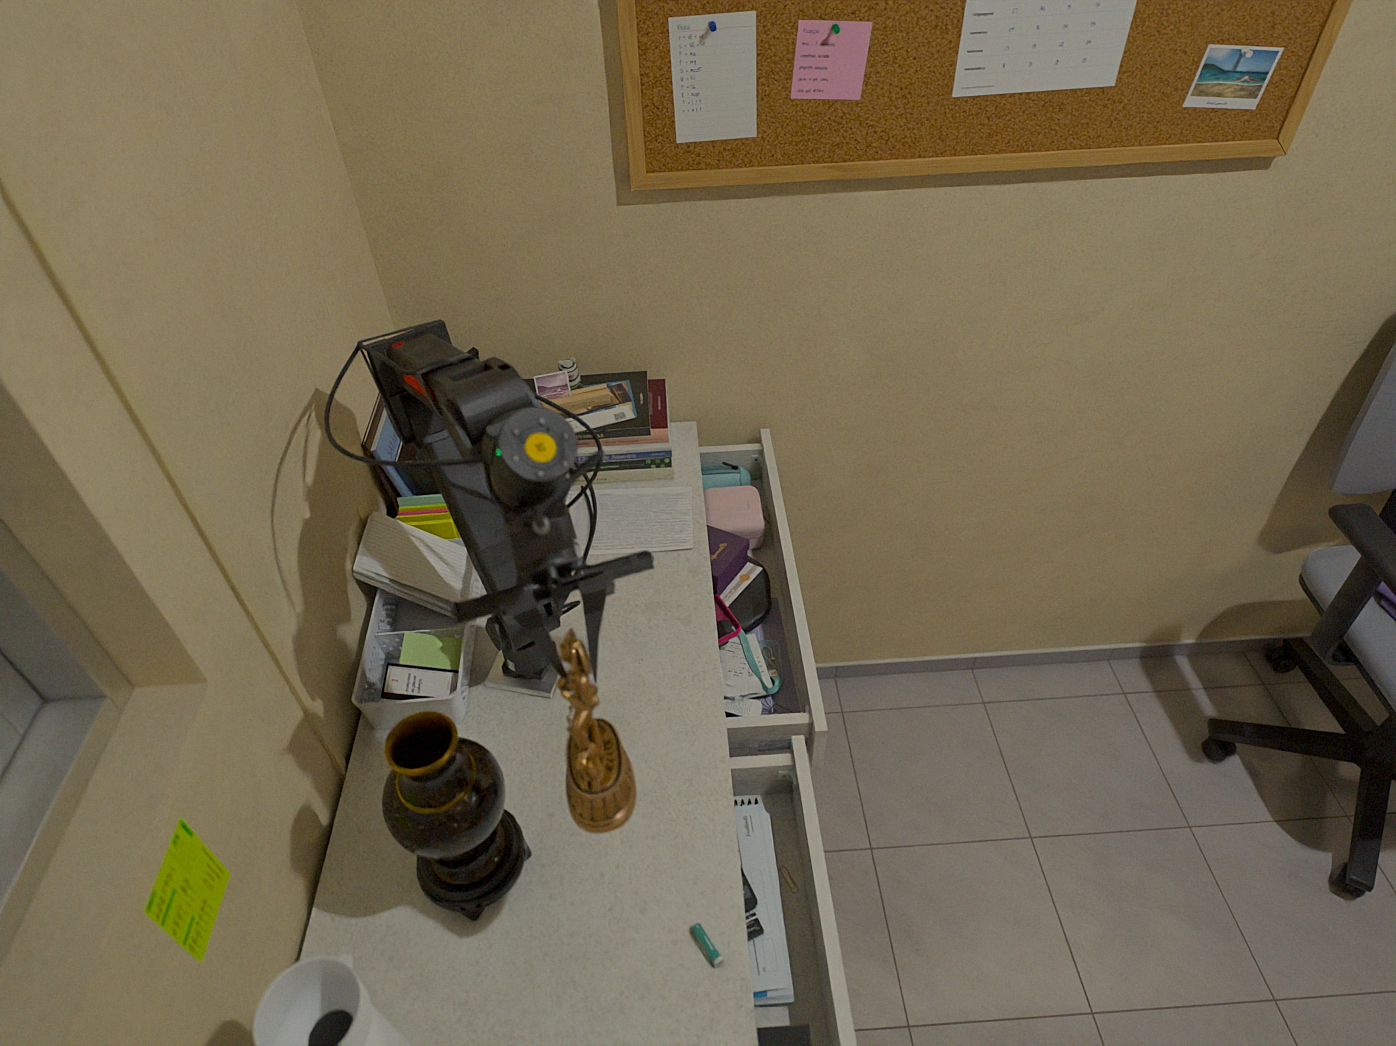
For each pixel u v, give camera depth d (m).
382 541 1.146
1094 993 1.527
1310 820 1.739
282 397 0.938
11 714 0.682
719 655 1.130
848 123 1.158
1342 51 1.143
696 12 1.058
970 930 1.609
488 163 1.181
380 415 1.230
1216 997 1.517
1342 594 1.439
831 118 1.152
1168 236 1.310
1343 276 1.373
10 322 0.553
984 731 1.906
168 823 0.688
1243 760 1.837
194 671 0.748
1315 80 1.149
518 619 0.718
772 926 0.958
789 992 0.915
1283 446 1.612
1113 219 1.286
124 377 0.655
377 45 1.076
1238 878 1.662
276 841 0.864
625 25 1.059
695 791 0.994
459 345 1.370
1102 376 1.480
